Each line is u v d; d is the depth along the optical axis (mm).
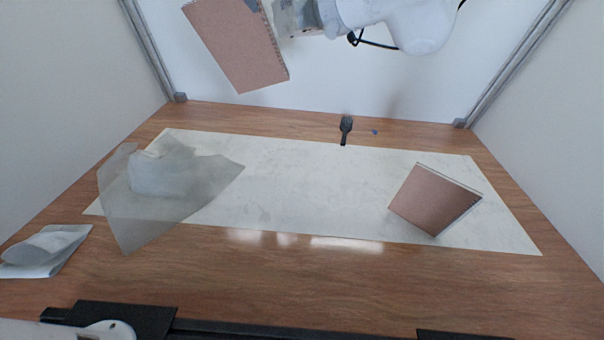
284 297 424
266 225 533
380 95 875
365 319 407
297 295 428
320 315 407
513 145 730
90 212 527
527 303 448
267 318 398
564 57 606
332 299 427
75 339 253
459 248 525
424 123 941
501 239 550
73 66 562
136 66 753
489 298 449
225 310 402
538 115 659
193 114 868
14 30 451
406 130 891
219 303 410
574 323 428
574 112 571
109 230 498
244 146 745
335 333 357
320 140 801
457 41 716
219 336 350
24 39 467
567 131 582
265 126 842
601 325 429
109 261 451
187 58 816
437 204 479
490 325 415
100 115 643
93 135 628
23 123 477
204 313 397
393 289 448
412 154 776
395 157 758
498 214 607
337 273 463
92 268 439
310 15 280
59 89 536
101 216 522
